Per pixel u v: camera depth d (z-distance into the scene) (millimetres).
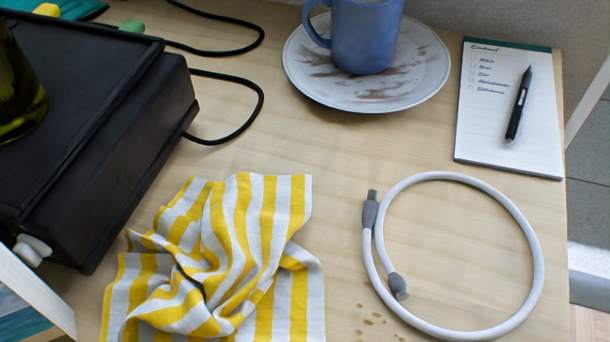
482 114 499
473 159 461
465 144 473
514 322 357
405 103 499
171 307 353
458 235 414
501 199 430
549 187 445
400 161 468
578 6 547
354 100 513
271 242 382
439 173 448
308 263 388
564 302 374
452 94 528
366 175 458
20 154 356
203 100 529
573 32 573
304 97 529
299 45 570
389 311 372
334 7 489
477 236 413
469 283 386
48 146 360
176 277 370
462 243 409
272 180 453
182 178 459
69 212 335
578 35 574
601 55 584
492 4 577
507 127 479
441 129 495
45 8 562
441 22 617
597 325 1114
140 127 396
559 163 456
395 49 532
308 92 510
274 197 431
